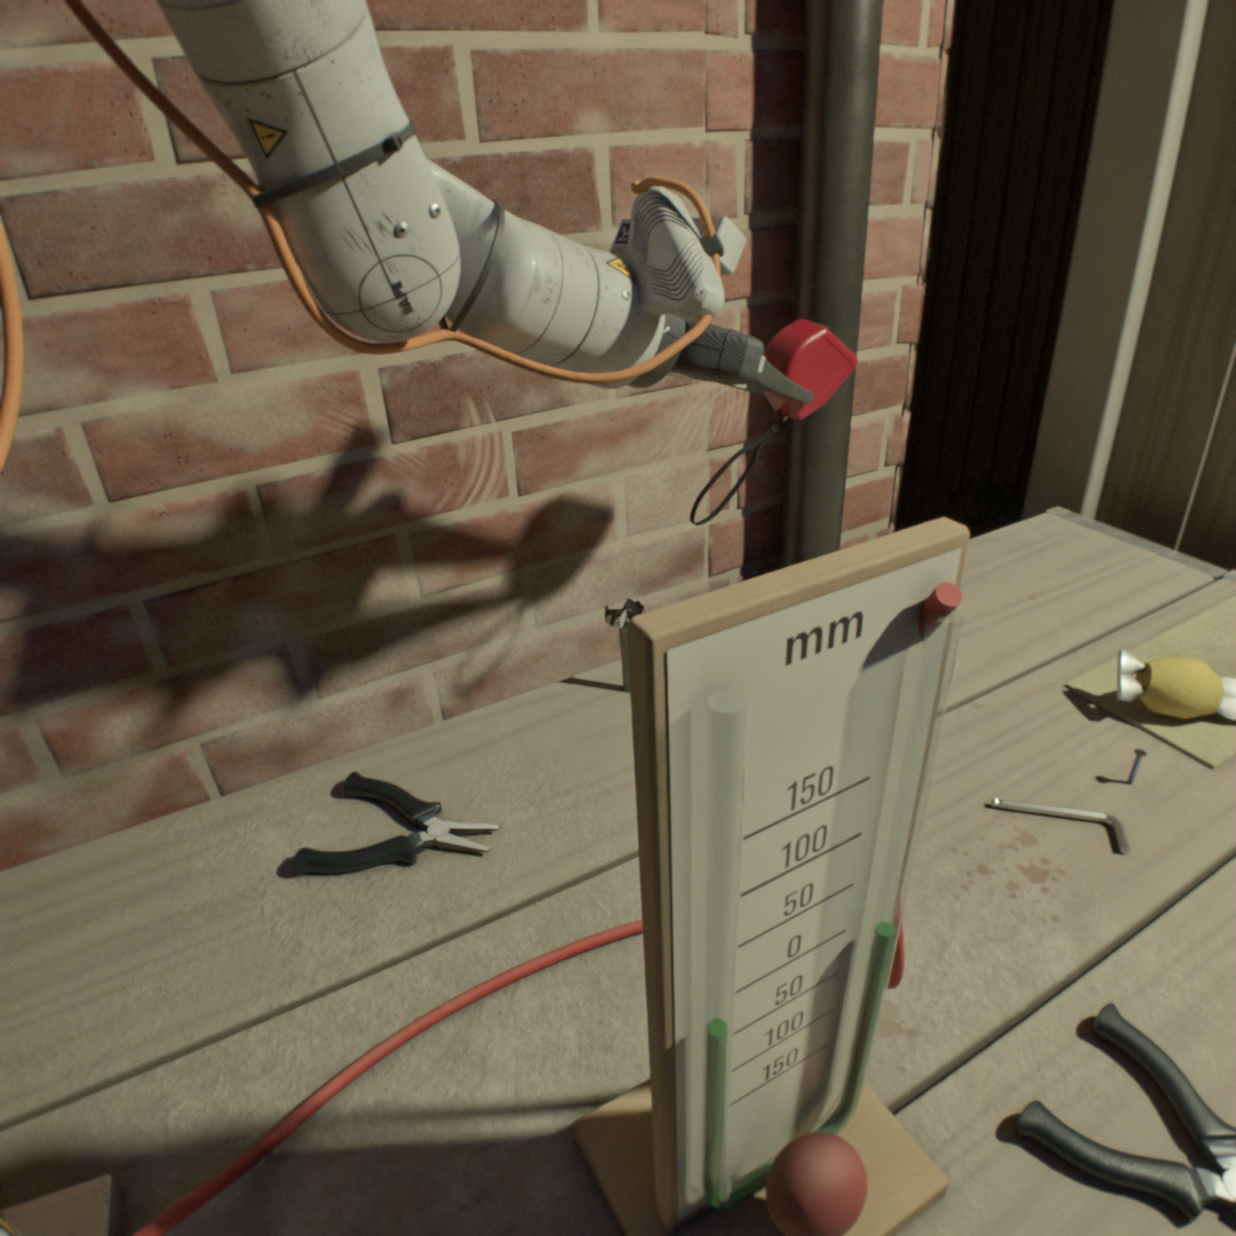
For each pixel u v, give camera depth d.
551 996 0.475
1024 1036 0.436
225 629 0.688
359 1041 0.453
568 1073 0.433
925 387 2.660
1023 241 2.191
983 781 0.615
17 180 0.493
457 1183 0.385
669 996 0.259
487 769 0.655
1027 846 0.556
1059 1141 0.375
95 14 0.474
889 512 1.046
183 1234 0.365
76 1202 0.361
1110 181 0.928
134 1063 0.444
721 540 0.921
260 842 0.594
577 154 0.661
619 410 0.787
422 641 0.788
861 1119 0.389
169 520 0.628
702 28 0.664
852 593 0.216
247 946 0.513
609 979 0.483
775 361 0.609
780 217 0.782
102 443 0.582
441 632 0.795
